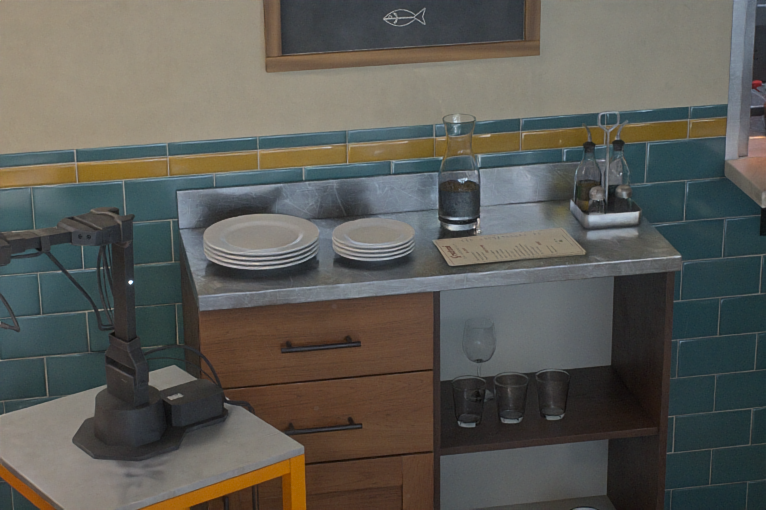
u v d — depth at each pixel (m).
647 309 4.318
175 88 4.206
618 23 4.348
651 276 4.271
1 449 3.585
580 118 4.412
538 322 4.554
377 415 4.128
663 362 4.239
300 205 4.339
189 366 4.315
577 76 4.374
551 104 4.386
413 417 4.146
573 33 4.336
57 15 4.101
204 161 4.277
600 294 4.560
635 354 4.433
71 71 4.149
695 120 4.469
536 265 4.066
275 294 3.963
